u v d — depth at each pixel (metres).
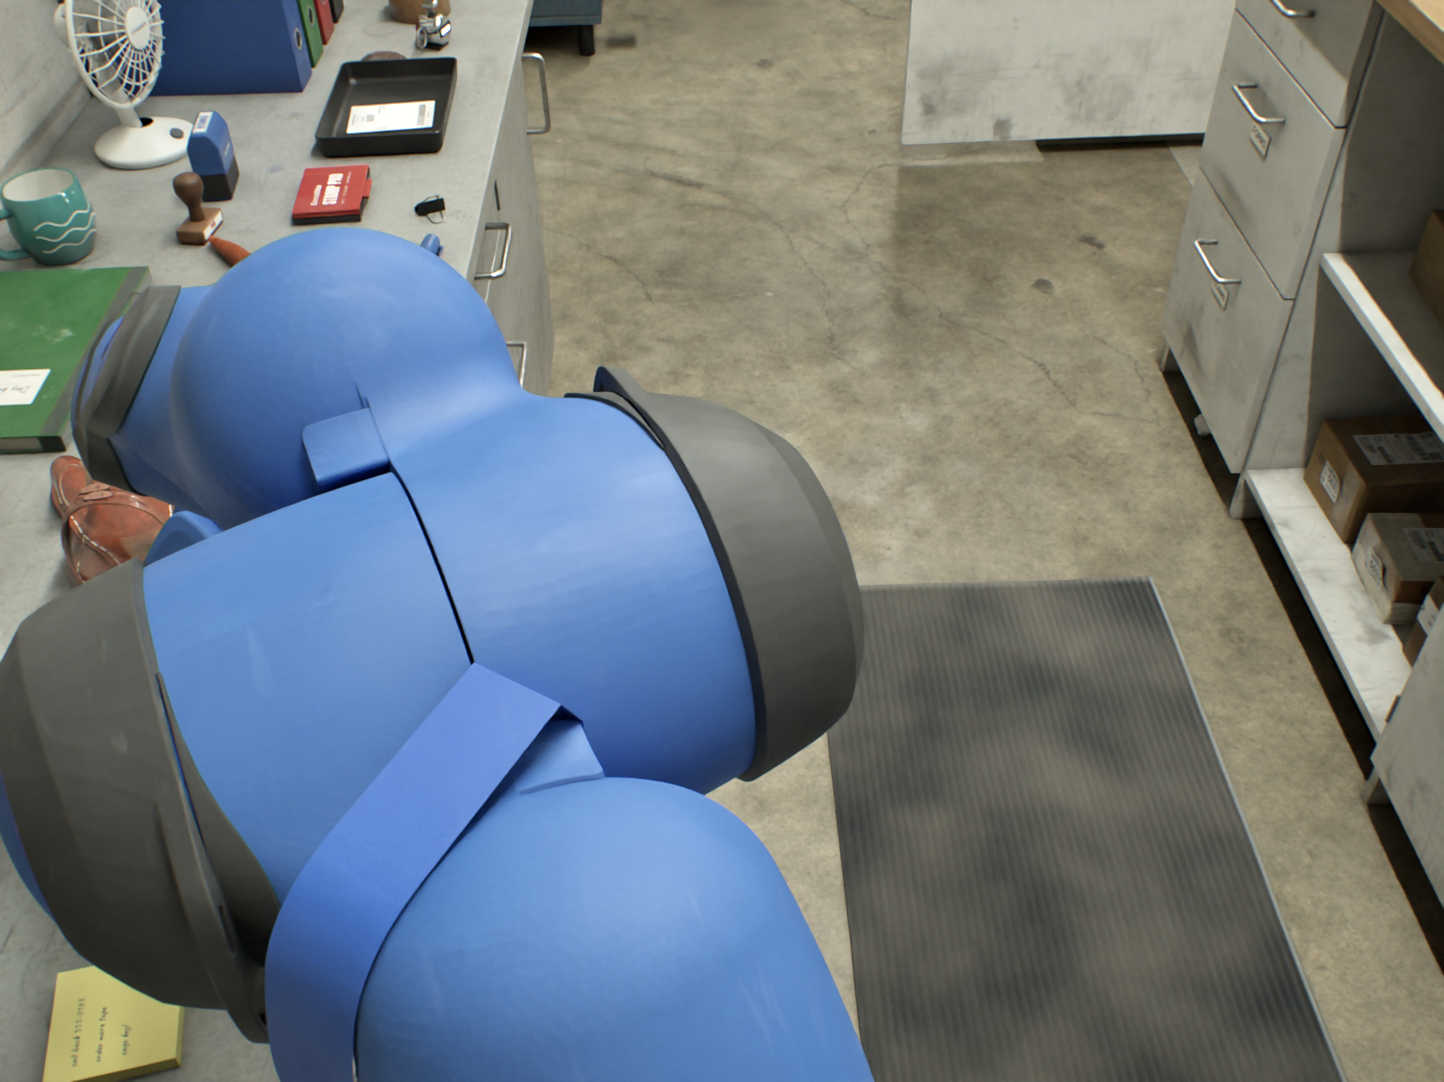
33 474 1.234
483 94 1.832
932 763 1.914
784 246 3.018
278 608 0.298
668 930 0.245
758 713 0.330
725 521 0.322
